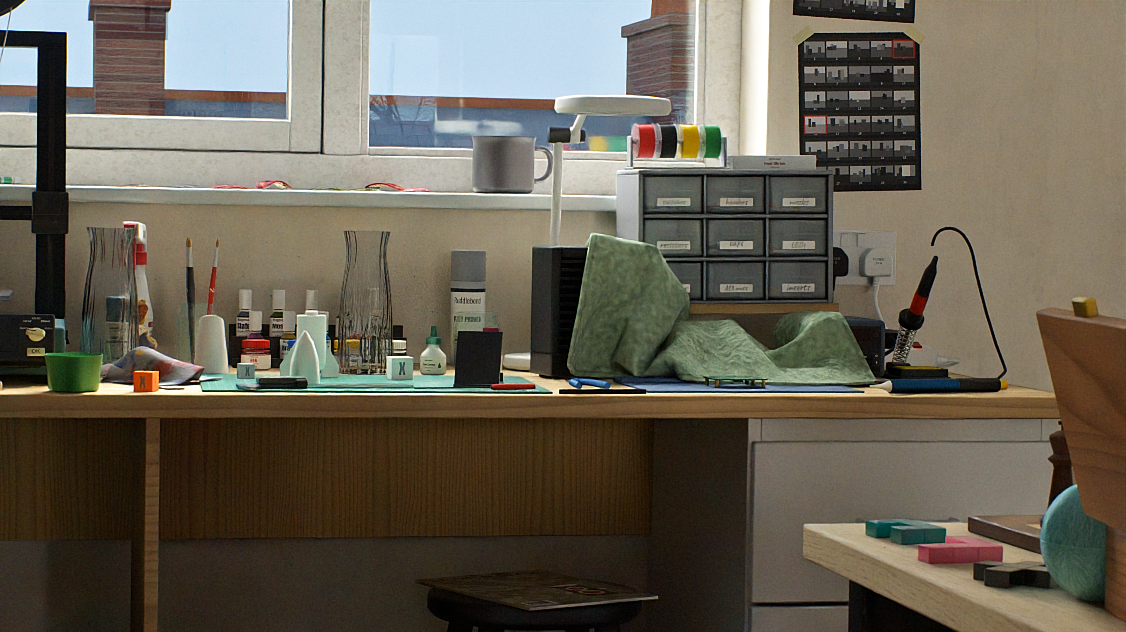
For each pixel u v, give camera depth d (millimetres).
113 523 3772
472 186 4002
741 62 4160
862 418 3376
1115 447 1514
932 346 4080
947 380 3459
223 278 3855
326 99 4034
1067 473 1955
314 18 4038
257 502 3812
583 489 3909
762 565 3388
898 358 3801
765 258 3808
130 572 3848
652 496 3932
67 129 3972
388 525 3852
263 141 4032
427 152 4081
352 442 3836
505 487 3885
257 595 3887
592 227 3962
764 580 3389
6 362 3285
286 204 3831
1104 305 4133
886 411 3379
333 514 3835
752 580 3387
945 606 1736
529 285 3947
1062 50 4099
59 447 3752
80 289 3814
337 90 4037
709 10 4149
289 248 3872
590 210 3924
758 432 3398
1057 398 1631
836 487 3403
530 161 3987
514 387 3319
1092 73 4111
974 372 4096
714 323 3679
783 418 3404
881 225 4054
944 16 4058
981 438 3460
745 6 4139
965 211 4080
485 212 3928
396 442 3849
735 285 3801
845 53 4028
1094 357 1510
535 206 3904
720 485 3532
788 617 3398
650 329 3583
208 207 3846
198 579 3869
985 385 3479
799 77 4015
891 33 4042
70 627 3835
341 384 3313
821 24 4019
